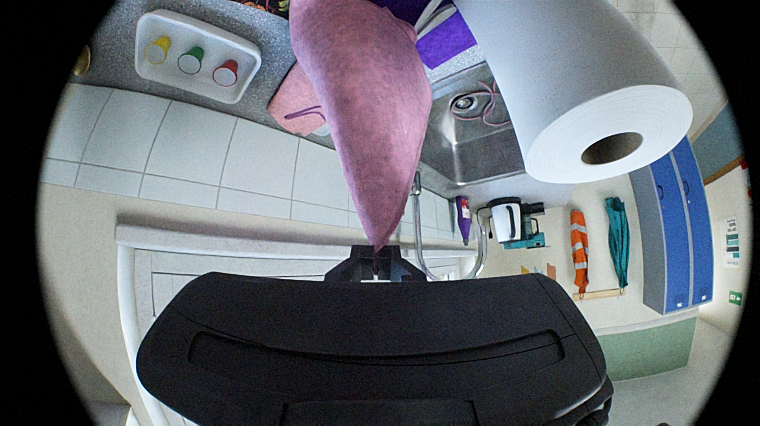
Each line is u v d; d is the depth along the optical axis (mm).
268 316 67
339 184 498
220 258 345
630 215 1091
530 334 64
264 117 334
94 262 86
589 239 1366
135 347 133
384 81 136
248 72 210
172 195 212
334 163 492
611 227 1180
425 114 179
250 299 73
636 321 911
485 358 59
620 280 1061
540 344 61
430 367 58
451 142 773
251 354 53
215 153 275
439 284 91
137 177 158
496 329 68
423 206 790
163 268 241
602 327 1146
